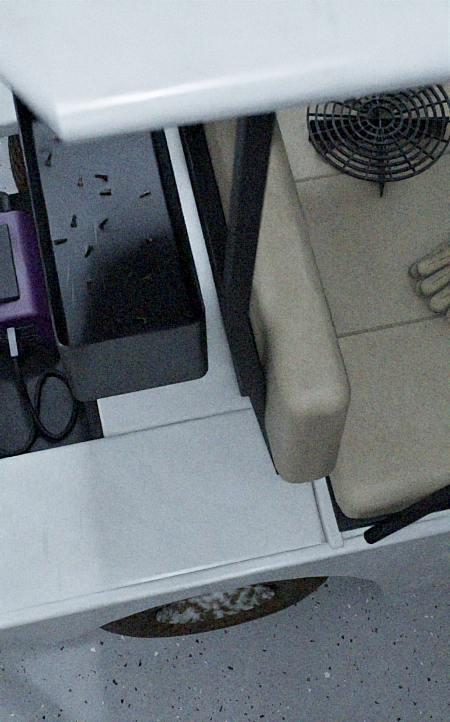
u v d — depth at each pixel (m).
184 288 1.925
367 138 2.012
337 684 2.371
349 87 0.805
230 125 1.577
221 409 1.983
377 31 0.798
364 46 0.795
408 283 1.912
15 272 2.181
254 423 1.970
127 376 1.797
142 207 1.983
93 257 1.949
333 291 1.908
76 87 0.791
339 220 1.957
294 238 1.509
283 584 2.133
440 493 1.707
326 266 1.925
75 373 1.751
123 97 0.790
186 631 2.323
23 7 0.818
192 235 2.108
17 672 2.386
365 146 1.937
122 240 1.960
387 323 1.885
